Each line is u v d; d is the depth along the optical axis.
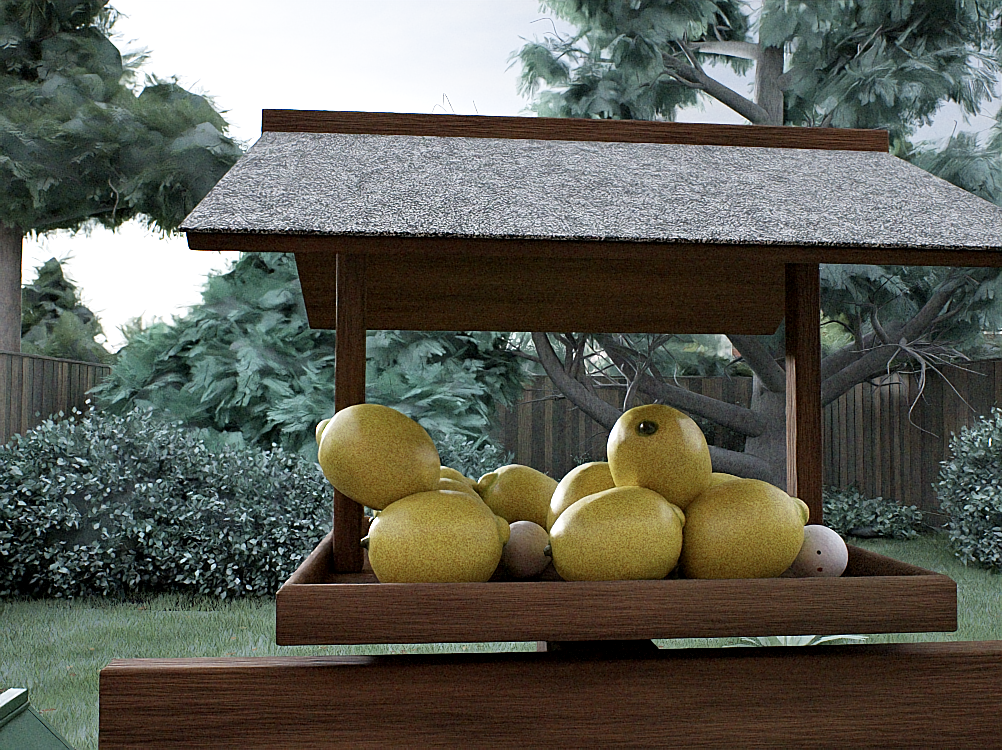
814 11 7.257
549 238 0.416
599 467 0.611
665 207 0.469
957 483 6.540
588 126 0.618
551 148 0.590
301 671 0.473
